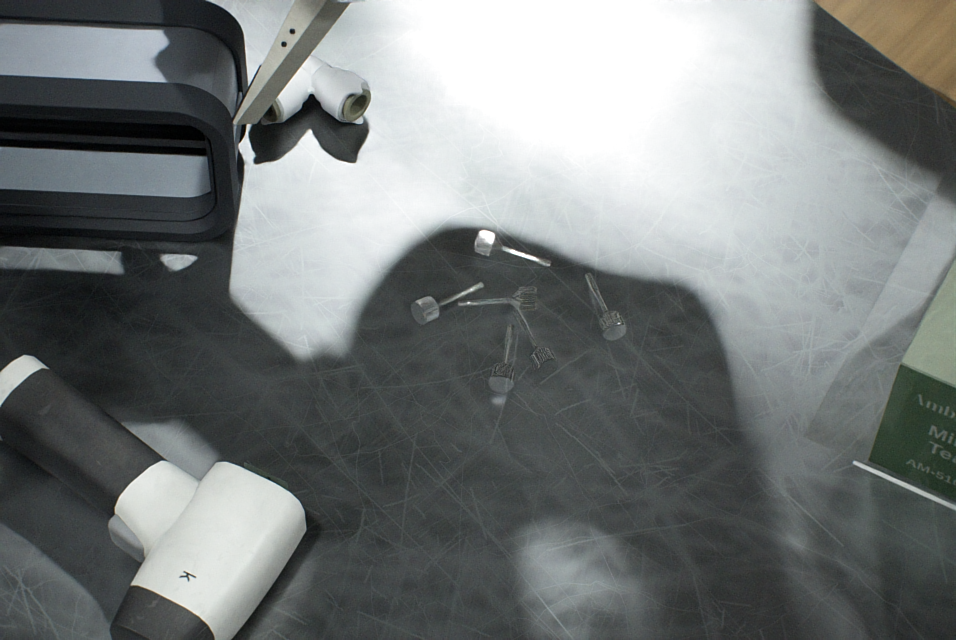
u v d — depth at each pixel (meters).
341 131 1.077
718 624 0.914
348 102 1.063
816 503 0.951
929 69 1.185
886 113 1.094
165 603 0.867
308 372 0.987
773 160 1.073
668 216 1.049
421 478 0.954
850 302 1.020
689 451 0.966
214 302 1.010
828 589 0.925
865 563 0.934
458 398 0.981
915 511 0.950
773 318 1.013
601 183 1.061
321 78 1.071
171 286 1.015
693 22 1.130
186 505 0.898
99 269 1.020
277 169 1.061
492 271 1.026
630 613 0.916
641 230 1.043
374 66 1.105
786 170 1.069
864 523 0.946
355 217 1.044
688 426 0.975
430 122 1.082
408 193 1.054
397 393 0.982
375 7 1.131
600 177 1.063
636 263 1.031
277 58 0.963
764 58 1.115
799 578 0.928
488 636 0.907
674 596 0.921
